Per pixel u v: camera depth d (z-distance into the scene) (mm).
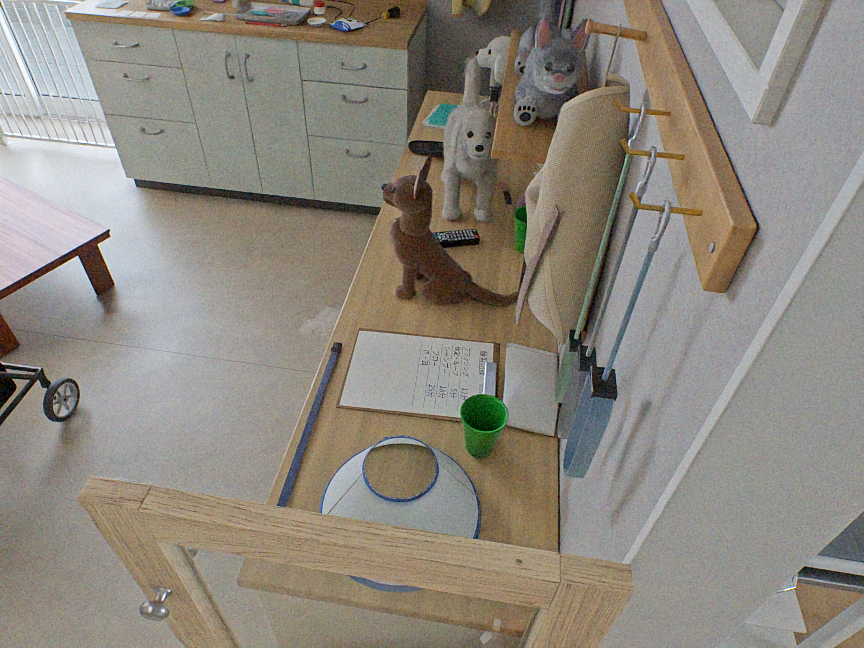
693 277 511
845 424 386
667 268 589
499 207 1698
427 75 2839
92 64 2565
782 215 366
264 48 2398
